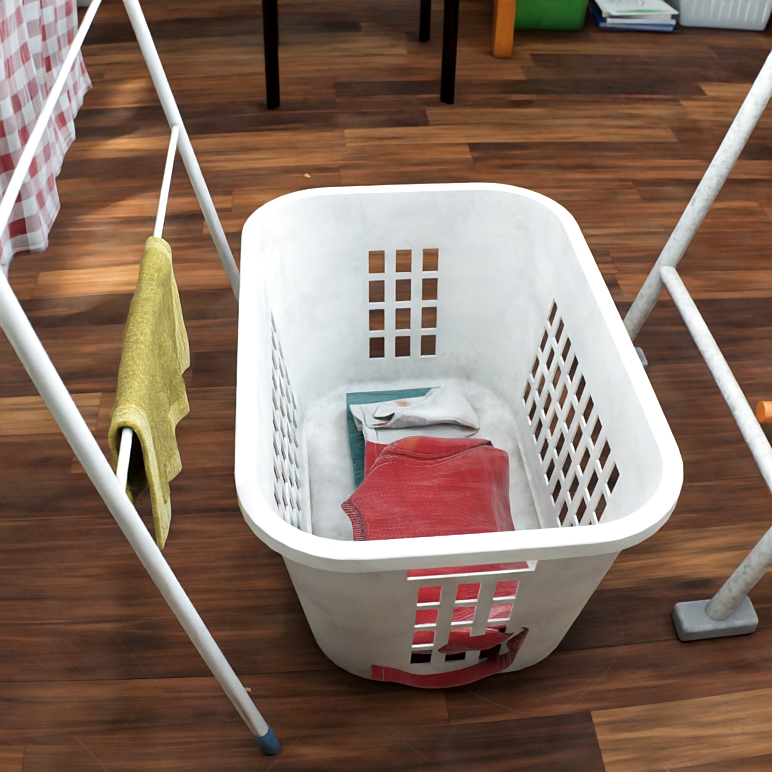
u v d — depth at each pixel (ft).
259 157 6.025
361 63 7.177
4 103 2.290
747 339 4.726
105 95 6.749
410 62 7.206
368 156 6.048
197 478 3.968
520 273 4.090
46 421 4.202
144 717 3.134
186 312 4.808
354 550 2.560
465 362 4.392
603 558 2.809
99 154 6.064
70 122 3.081
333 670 3.299
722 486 3.973
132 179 5.814
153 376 2.697
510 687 3.255
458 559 2.579
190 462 4.035
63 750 3.023
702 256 5.280
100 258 5.164
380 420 3.904
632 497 3.018
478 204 4.016
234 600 3.513
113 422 2.459
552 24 7.766
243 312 3.329
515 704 3.205
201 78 6.956
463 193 3.985
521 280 4.097
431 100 6.694
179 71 7.059
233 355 4.562
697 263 5.225
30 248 2.563
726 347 4.674
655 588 3.576
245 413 2.950
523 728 3.135
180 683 3.240
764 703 3.190
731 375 3.596
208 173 5.868
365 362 4.359
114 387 4.379
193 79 6.944
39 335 4.658
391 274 4.146
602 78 7.087
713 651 3.359
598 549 2.614
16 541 3.686
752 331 4.777
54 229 5.387
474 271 4.171
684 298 3.957
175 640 3.373
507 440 4.147
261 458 2.908
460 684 3.188
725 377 3.585
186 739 3.079
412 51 7.375
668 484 2.752
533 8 7.659
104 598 3.499
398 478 3.686
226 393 4.362
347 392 4.360
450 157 6.058
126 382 2.558
